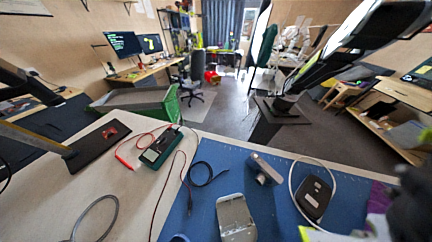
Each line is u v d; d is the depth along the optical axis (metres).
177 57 2.262
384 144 1.278
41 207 0.210
